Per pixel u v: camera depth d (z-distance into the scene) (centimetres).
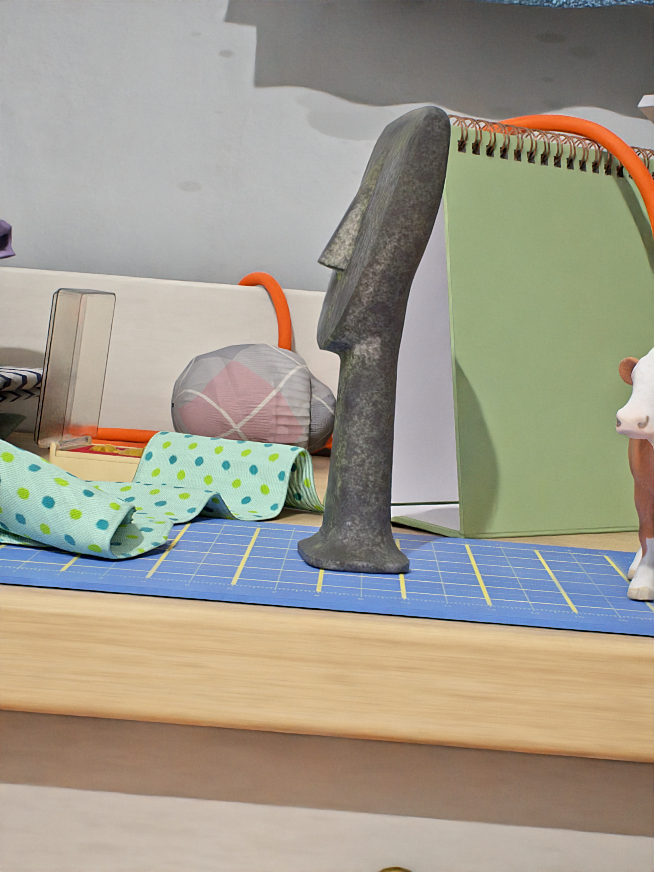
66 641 55.3
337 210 111.0
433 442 84.1
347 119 110.6
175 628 55.2
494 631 55.4
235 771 58.5
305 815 58.6
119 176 111.1
